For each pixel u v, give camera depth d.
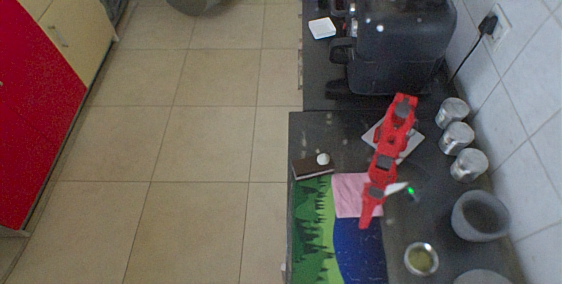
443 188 0.935
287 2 2.926
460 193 0.925
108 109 2.293
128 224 1.813
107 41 2.499
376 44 0.945
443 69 1.199
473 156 0.900
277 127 2.151
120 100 2.337
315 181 0.960
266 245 1.717
